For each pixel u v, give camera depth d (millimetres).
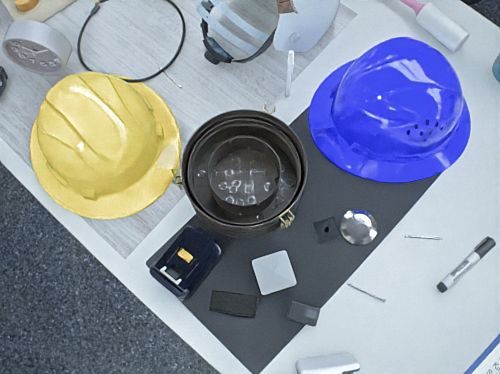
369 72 891
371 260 928
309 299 903
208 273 908
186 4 1112
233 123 963
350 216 946
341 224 944
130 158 894
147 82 1047
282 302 901
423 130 881
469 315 894
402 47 898
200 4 964
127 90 916
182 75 1052
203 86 1043
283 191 967
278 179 975
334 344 880
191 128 1012
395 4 1115
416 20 1075
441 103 868
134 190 953
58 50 969
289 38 965
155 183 964
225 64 1060
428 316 895
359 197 964
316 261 925
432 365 866
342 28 1091
